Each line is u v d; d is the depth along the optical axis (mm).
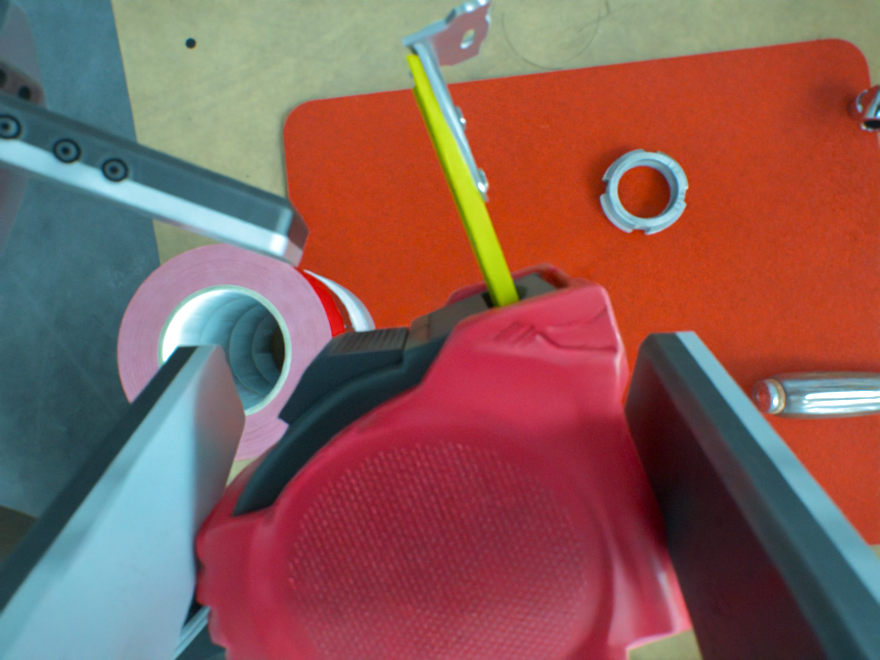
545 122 389
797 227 382
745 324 381
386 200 391
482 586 82
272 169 399
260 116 400
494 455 78
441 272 388
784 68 386
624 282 384
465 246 388
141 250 1339
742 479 63
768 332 380
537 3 397
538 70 395
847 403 345
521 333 73
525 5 397
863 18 390
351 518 80
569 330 73
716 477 66
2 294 1345
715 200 384
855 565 52
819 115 384
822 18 390
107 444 72
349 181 392
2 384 1338
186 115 402
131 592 67
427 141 391
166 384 83
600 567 82
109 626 62
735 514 62
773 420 378
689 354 85
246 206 80
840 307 379
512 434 77
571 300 71
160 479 74
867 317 378
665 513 82
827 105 384
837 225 381
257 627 83
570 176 388
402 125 392
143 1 406
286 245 84
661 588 81
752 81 386
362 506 80
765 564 56
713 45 392
